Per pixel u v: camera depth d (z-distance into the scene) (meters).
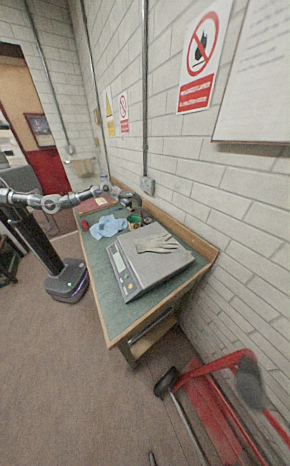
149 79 0.549
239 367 0.178
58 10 1.032
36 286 1.440
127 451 0.668
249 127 0.298
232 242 0.452
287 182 0.292
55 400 0.808
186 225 0.632
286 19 0.214
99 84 1.000
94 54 0.917
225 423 0.719
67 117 1.379
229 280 0.512
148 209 0.898
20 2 0.931
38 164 2.609
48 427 0.732
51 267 1.168
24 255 1.821
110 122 1.034
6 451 0.678
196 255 0.584
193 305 0.804
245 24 0.255
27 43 1.030
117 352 0.978
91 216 0.903
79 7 0.895
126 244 0.572
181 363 0.918
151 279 0.431
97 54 0.879
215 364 0.412
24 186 0.741
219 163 0.408
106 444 0.685
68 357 0.965
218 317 0.636
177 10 0.375
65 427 0.730
